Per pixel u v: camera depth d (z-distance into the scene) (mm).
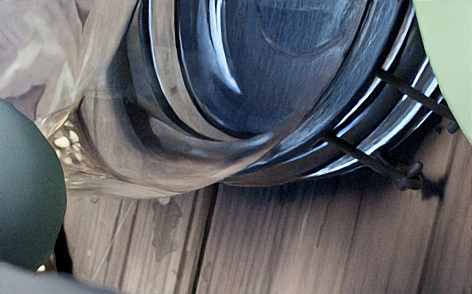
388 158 259
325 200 280
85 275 325
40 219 136
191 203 304
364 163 246
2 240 133
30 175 135
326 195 280
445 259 261
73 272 328
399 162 260
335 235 278
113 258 319
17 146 135
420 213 265
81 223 327
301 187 284
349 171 276
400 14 232
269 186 290
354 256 275
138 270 314
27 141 137
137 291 314
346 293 275
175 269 306
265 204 290
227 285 296
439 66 182
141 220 314
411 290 265
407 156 267
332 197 279
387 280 269
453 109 180
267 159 250
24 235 135
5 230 133
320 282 280
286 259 286
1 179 133
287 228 286
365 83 236
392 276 268
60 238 332
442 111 240
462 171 259
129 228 316
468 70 179
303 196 284
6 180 133
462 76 179
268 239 289
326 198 280
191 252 305
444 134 262
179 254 305
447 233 261
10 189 133
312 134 243
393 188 269
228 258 296
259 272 291
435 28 183
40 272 317
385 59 235
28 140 137
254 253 292
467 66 179
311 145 244
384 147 260
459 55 180
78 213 328
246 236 293
